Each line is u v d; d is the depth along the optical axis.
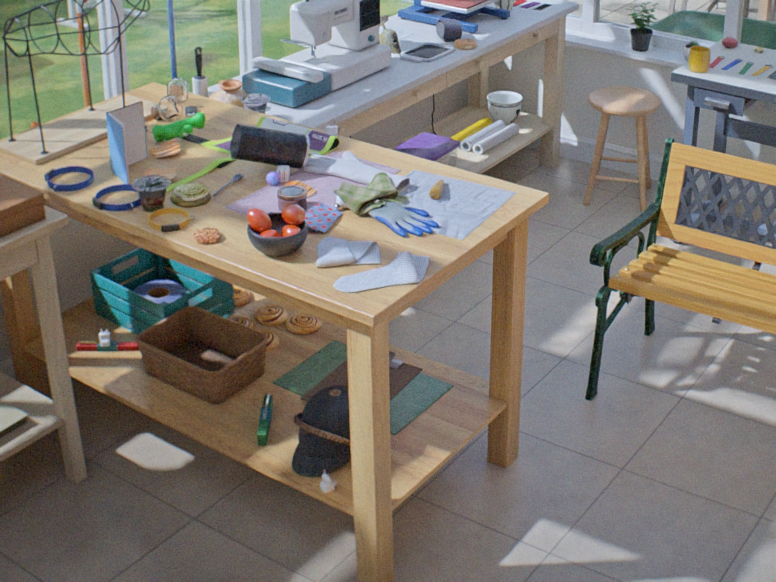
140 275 4.028
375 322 2.627
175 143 3.446
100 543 3.075
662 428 3.709
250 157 3.237
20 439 3.122
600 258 3.660
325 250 2.890
